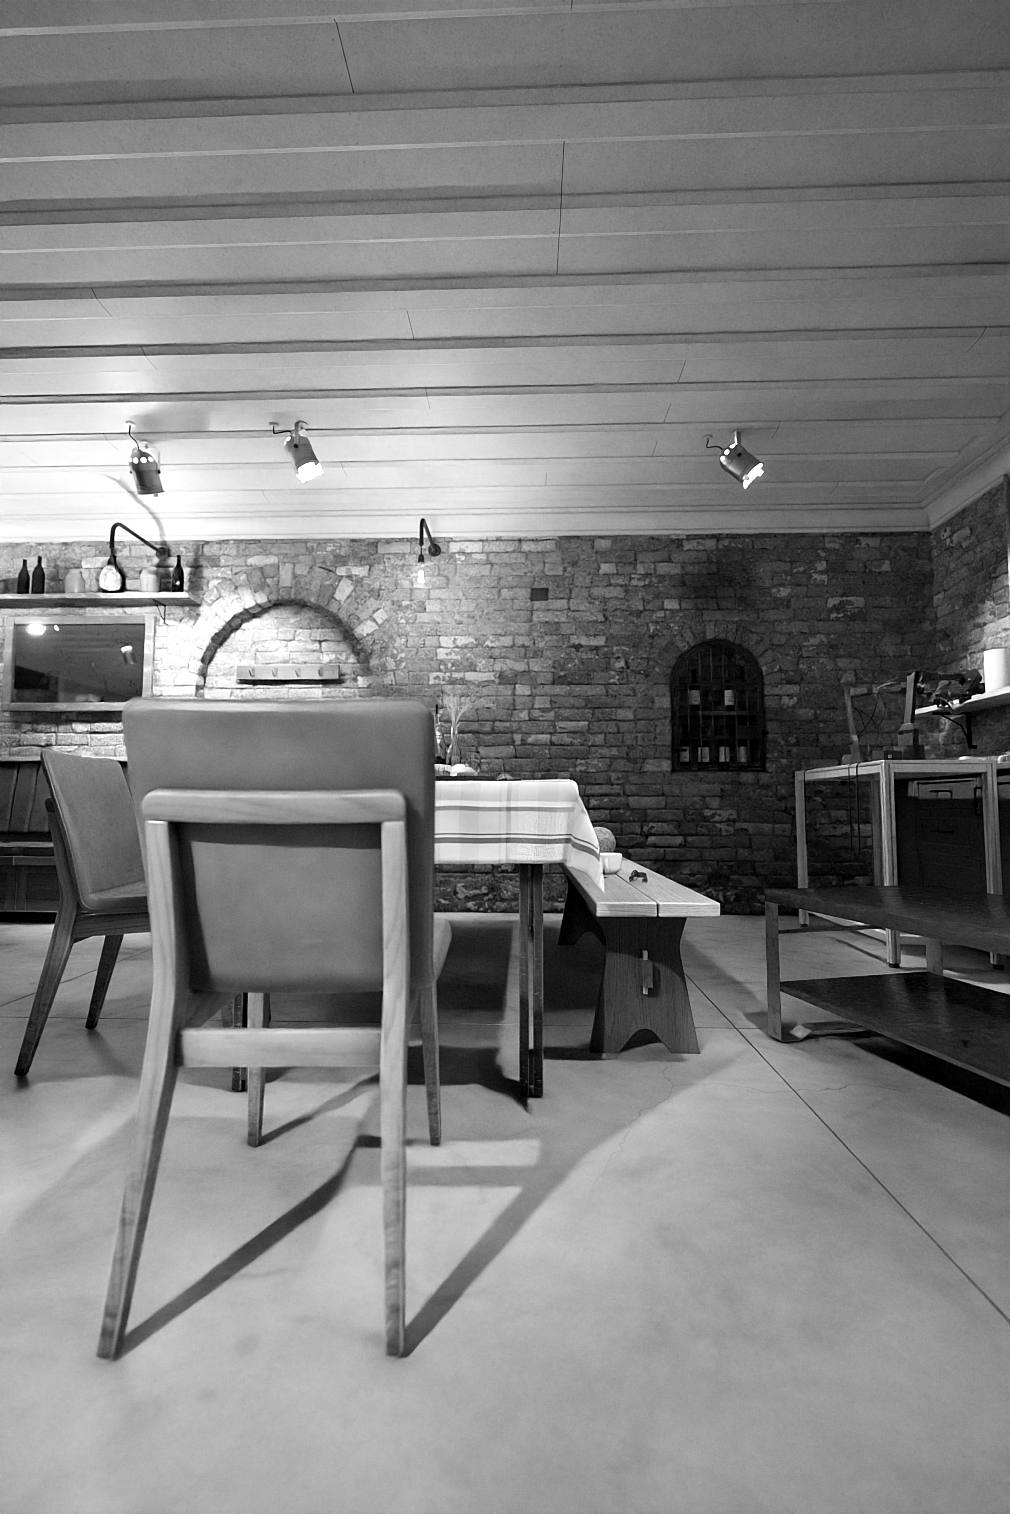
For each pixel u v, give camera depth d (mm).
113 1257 852
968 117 1906
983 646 3930
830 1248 1048
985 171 2092
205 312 2669
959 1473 694
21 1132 1411
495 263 2453
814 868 4300
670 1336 873
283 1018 2171
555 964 2924
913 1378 810
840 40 1736
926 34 1722
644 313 2699
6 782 4381
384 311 2681
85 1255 1026
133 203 2213
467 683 4492
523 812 1548
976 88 1830
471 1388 794
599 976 2720
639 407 3335
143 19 1674
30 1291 950
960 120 1914
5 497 4297
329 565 4581
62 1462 703
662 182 2132
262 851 941
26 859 3853
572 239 2348
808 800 4333
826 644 4413
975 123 1922
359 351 2895
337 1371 817
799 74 1817
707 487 4131
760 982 2635
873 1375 814
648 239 2347
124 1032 2033
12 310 2661
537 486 4149
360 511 4434
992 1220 1120
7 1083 1658
